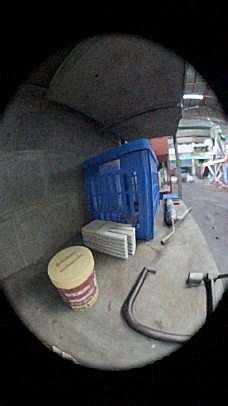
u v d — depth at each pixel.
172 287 0.145
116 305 0.145
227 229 0.332
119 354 0.054
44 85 0.206
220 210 0.618
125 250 0.270
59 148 0.413
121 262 0.268
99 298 0.164
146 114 0.435
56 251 0.343
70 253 0.182
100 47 0.090
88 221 0.602
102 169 0.608
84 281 0.134
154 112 0.408
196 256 0.184
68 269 0.137
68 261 0.157
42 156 0.334
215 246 0.313
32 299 0.116
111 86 0.248
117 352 0.057
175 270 0.182
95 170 0.426
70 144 0.474
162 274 0.189
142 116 0.457
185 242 0.260
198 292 0.096
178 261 0.204
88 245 0.364
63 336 0.070
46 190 0.364
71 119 0.463
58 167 0.417
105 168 0.637
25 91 0.139
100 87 0.245
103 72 0.181
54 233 0.391
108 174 0.391
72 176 0.498
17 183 0.233
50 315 0.102
